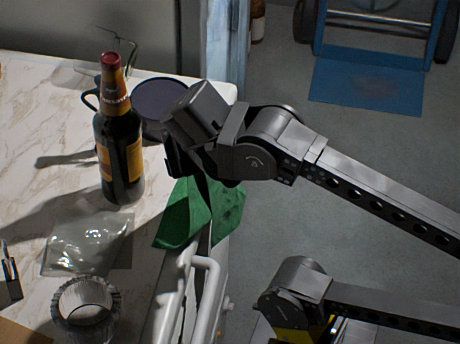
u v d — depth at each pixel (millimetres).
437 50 2762
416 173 2540
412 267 2329
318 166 1002
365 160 2569
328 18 2976
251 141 1003
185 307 1362
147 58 1593
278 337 1252
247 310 2237
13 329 1207
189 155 1145
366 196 999
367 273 2315
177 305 1252
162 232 1317
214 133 1040
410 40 2911
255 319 2220
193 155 1117
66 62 1557
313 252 2356
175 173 1171
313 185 2505
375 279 2303
